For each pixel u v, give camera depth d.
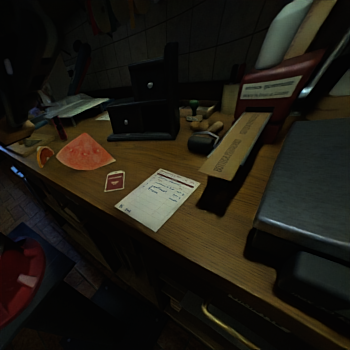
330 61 0.310
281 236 0.166
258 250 0.219
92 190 0.396
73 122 0.797
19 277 0.289
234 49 0.510
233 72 0.499
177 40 0.586
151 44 0.648
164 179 0.368
